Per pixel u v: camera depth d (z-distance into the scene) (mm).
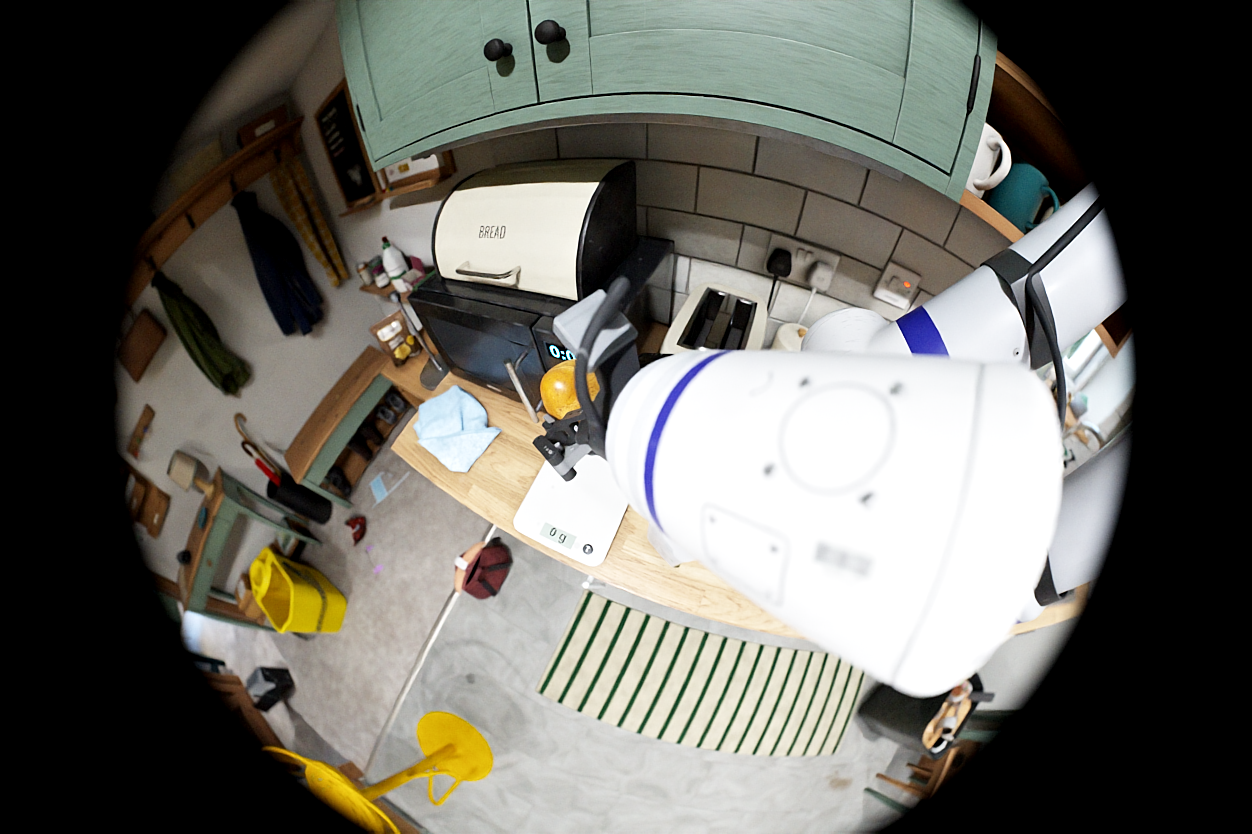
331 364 1298
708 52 130
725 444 84
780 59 114
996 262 84
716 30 112
